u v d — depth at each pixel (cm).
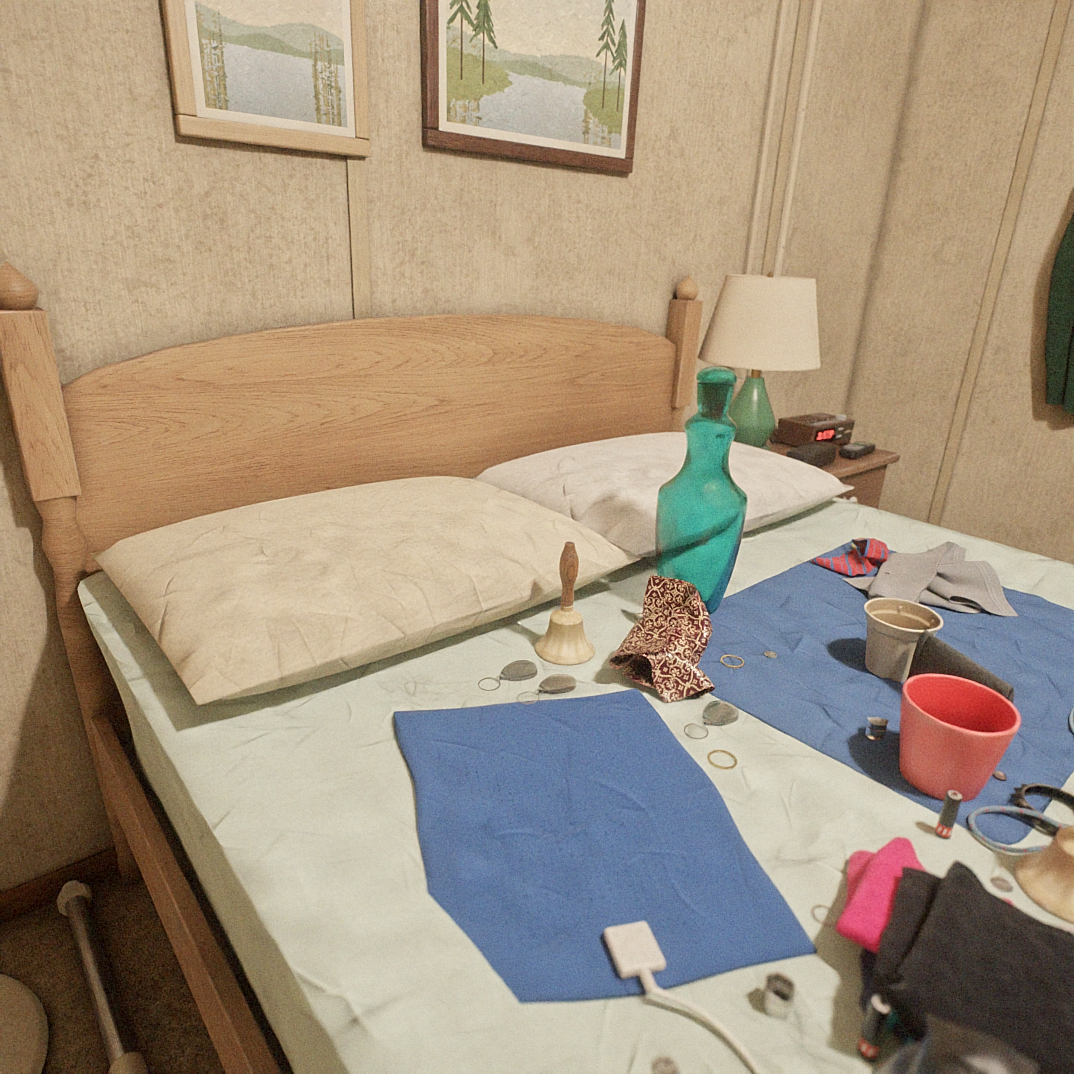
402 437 141.6
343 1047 47.9
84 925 120.8
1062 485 211.1
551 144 145.9
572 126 147.7
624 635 106.6
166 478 116.5
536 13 135.3
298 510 109.1
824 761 81.6
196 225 112.2
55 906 128.6
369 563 94.2
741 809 73.9
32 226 99.7
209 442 119.0
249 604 85.2
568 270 160.2
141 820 98.0
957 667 86.4
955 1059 39.4
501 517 111.7
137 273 109.2
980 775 73.6
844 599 120.4
